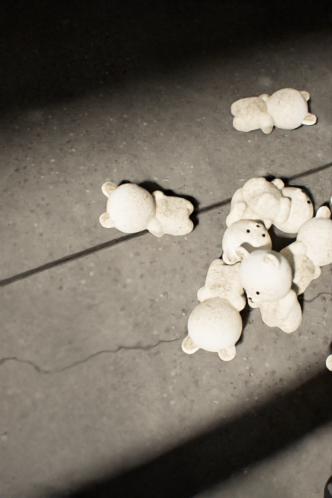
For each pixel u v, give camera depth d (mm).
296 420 335
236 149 427
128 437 323
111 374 340
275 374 348
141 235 387
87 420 325
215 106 446
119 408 330
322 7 523
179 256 381
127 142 422
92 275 369
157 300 365
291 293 328
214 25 493
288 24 504
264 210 351
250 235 353
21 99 435
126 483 310
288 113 407
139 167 412
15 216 385
